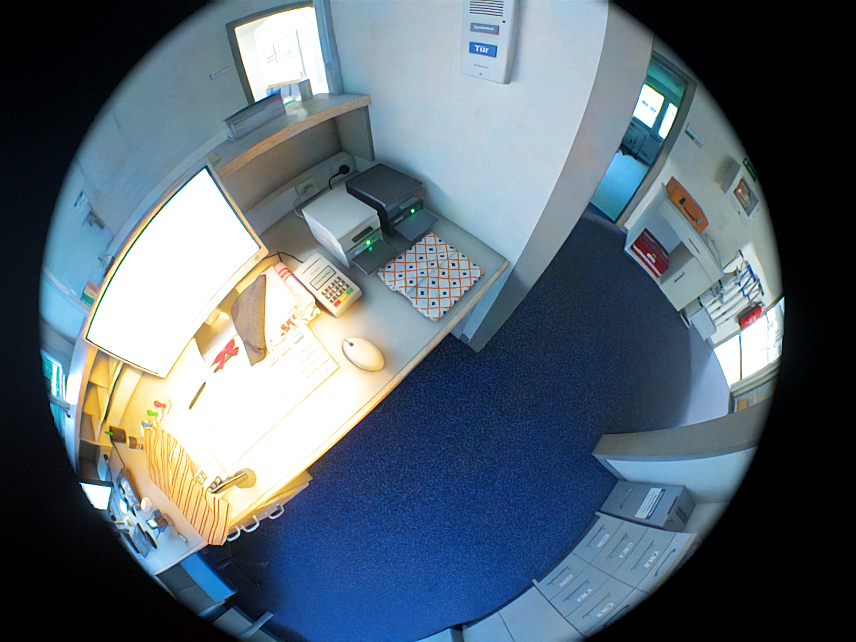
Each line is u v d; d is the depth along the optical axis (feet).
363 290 2.042
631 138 9.365
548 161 1.161
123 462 0.961
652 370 3.788
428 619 1.685
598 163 0.873
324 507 3.078
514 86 0.876
